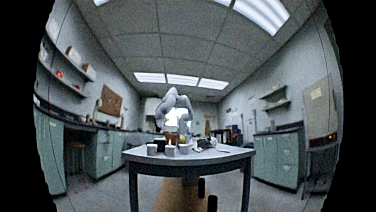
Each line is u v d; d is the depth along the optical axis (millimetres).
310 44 533
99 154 1040
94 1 588
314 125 429
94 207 450
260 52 1610
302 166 602
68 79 644
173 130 4267
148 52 1858
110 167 1297
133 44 1598
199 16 1196
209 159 427
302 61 799
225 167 452
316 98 413
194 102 4784
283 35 1034
